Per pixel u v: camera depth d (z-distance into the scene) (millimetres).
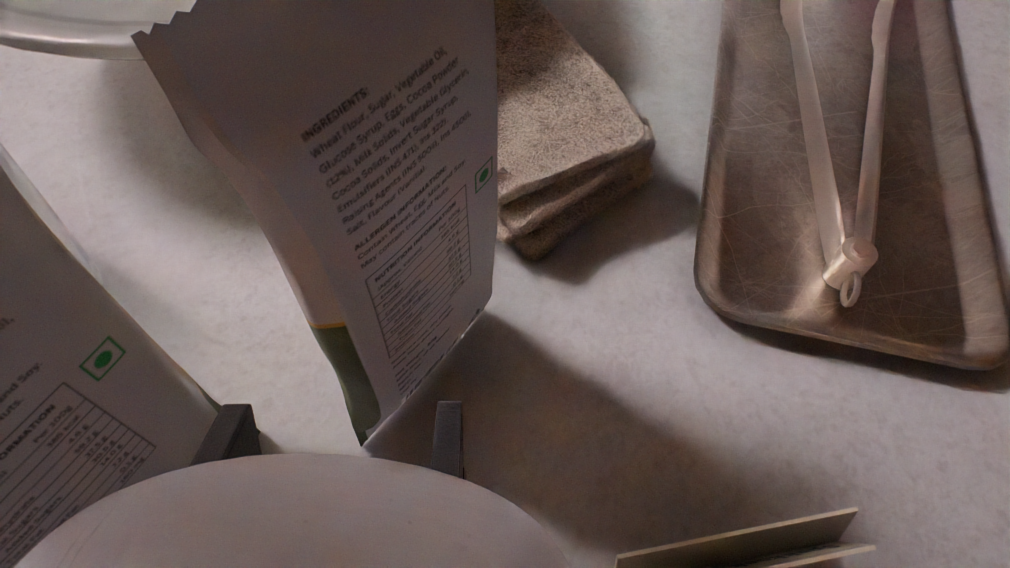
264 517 69
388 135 132
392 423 255
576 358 272
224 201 316
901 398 264
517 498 240
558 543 231
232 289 288
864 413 260
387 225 146
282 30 110
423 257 170
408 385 214
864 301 286
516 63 311
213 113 105
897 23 396
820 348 276
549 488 242
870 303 285
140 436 166
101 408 150
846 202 317
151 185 321
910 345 273
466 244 190
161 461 179
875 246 303
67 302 129
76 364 138
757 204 316
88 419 148
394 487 76
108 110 350
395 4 125
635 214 315
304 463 78
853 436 255
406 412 258
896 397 264
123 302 284
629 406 260
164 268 294
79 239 302
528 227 274
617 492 242
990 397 265
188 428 184
